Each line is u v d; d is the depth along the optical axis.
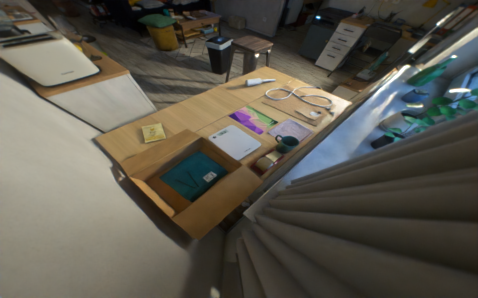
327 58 2.402
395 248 0.088
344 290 0.094
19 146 0.308
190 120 0.797
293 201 0.276
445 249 0.068
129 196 0.478
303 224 0.197
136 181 0.512
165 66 2.340
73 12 3.185
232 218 1.165
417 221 0.080
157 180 0.599
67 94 0.749
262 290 0.156
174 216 0.473
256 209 0.445
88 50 0.930
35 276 0.155
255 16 3.116
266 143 0.738
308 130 0.796
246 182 0.535
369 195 0.128
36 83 0.725
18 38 0.610
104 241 0.256
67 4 3.057
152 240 0.361
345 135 0.635
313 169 0.533
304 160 0.553
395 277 0.067
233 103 0.894
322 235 0.135
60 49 0.635
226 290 0.244
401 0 1.877
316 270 0.124
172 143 0.608
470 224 0.065
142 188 0.492
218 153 0.663
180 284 0.299
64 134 0.531
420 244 0.076
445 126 0.141
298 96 0.952
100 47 2.562
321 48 2.463
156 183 0.592
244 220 1.023
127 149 0.675
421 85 0.882
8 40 0.598
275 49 2.908
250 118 0.829
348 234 0.122
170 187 0.586
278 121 0.830
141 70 2.240
